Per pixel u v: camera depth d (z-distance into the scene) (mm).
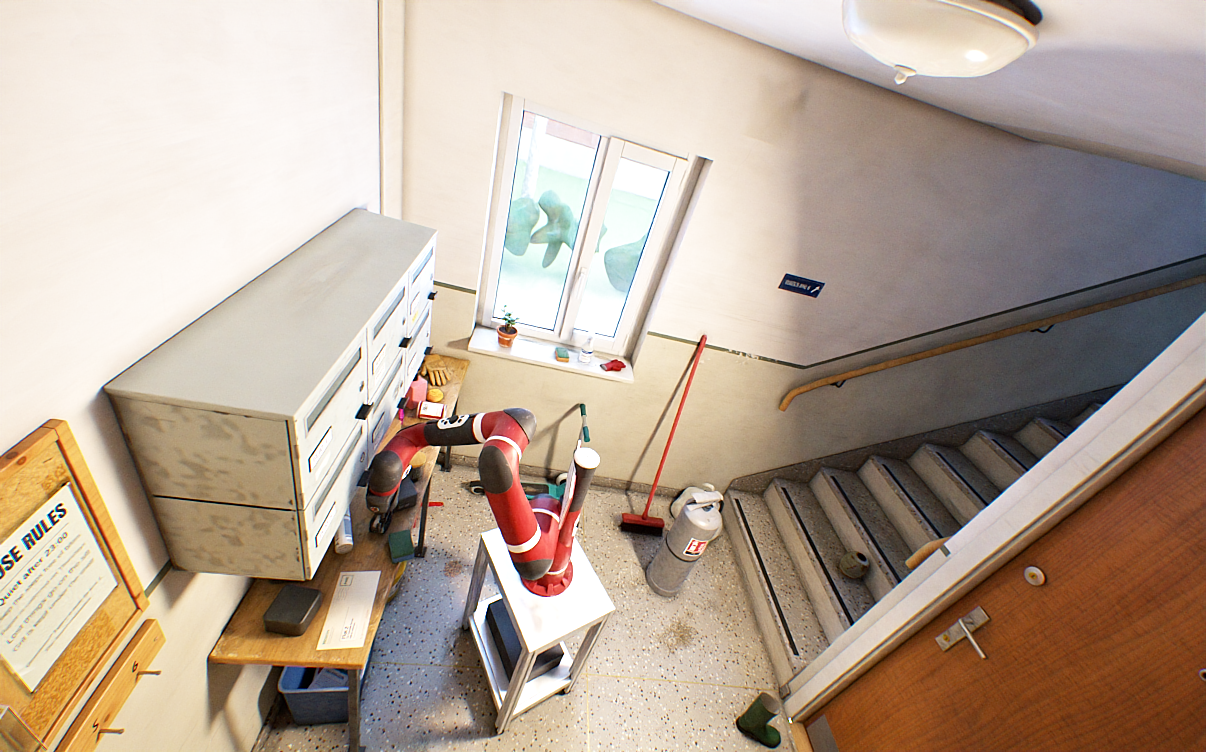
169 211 773
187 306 856
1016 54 671
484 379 2551
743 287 2313
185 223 812
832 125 1921
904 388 2751
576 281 2352
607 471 3032
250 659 1202
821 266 2273
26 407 604
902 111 1909
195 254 850
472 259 2154
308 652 1244
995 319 2508
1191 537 1148
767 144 1945
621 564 2658
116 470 773
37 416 621
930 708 1677
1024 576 1474
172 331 832
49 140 565
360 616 1341
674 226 2244
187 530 910
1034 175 2087
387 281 1193
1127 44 625
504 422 1260
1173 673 1128
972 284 2379
